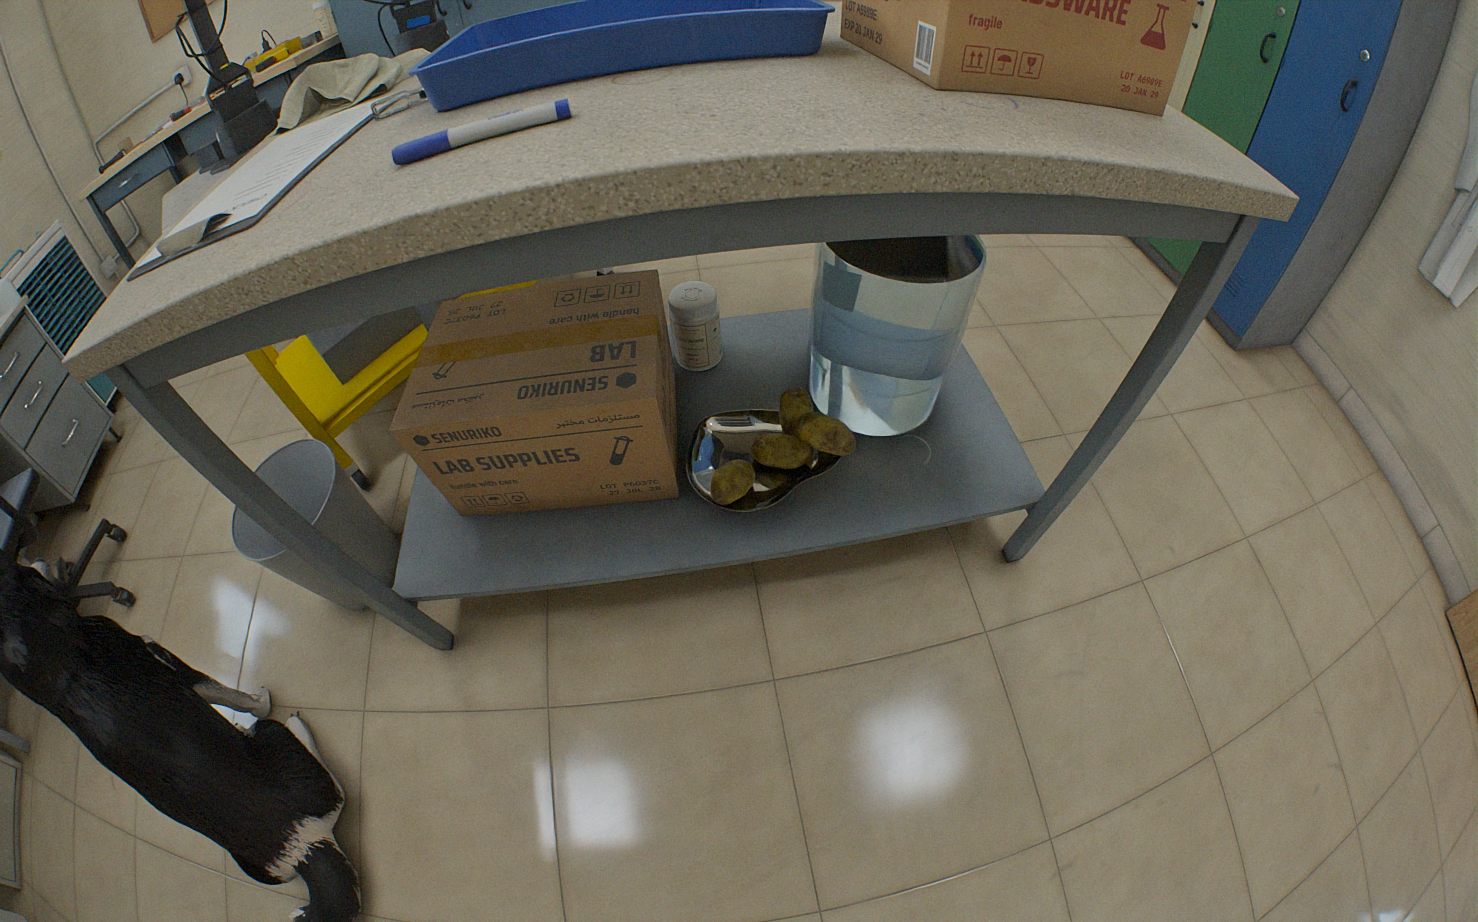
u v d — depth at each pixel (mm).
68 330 1060
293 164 371
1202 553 957
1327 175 835
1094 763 729
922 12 348
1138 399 592
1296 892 455
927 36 355
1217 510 1021
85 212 1235
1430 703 571
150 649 507
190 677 570
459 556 824
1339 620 793
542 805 731
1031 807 700
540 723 819
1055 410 1224
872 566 996
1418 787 456
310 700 803
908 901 627
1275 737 677
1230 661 798
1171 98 1318
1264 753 664
